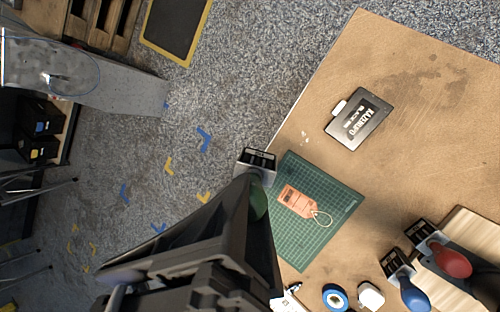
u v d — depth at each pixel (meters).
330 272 0.429
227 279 0.090
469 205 0.327
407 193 0.358
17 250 2.909
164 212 1.656
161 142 1.574
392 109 0.336
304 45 1.087
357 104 0.353
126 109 1.250
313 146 0.410
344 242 0.410
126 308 0.091
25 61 0.776
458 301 0.336
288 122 0.424
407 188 0.357
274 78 1.172
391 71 0.345
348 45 0.365
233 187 0.152
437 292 0.346
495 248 0.310
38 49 0.795
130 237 1.869
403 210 0.363
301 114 0.411
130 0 1.518
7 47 0.722
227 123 1.328
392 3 0.921
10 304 3.163
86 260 2.216
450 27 0.856
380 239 0.384
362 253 0.399
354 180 0.388
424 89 0.331
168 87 1.480
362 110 0.352
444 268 0.259
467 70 0.308
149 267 0.104
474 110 0.311
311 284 0.448
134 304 0.091
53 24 1.195
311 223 0.427
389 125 0.356
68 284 2.443
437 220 0.346
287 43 1.120
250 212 0.151
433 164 0.338
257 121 1.245
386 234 0.379
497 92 0.299
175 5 1.364
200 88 1.375
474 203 0.324
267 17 1.144
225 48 1.267
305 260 0.443
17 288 3.087
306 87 0.403
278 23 1.125
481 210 0.322
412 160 0.349
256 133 1.257
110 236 1.988
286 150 0.433
